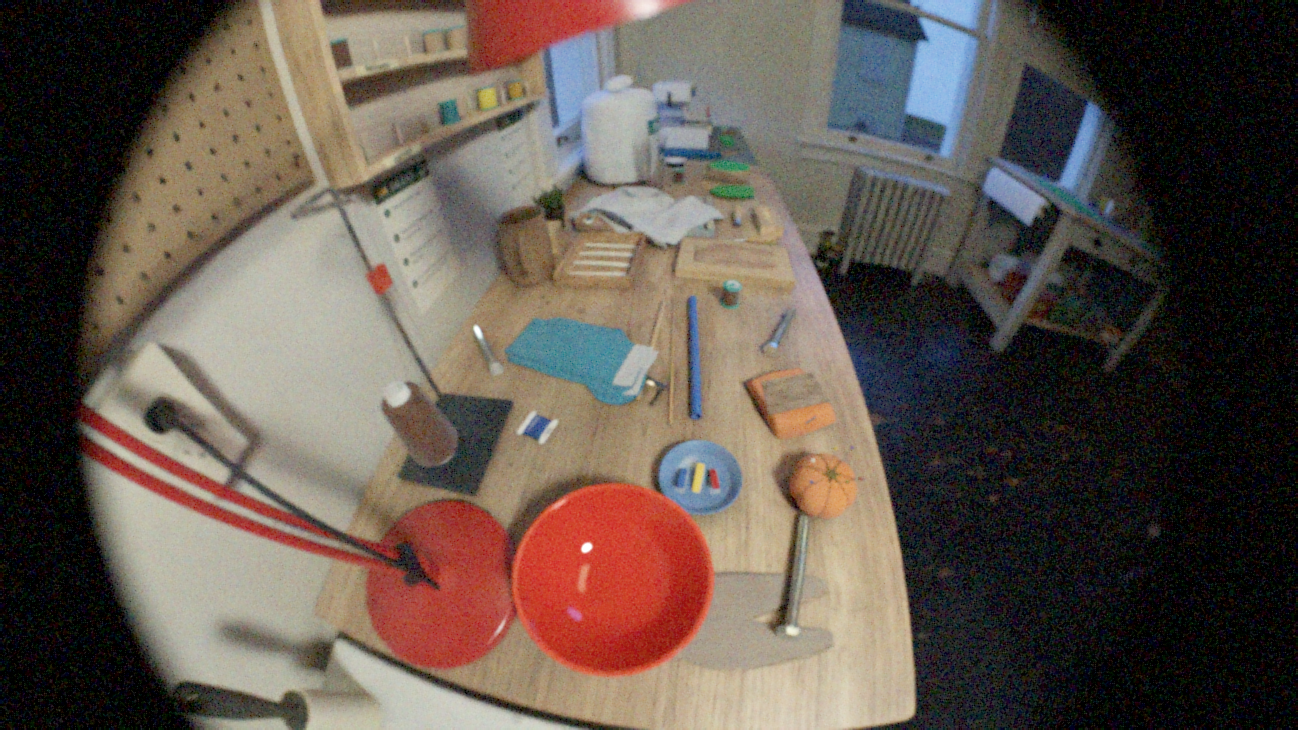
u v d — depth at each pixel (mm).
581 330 518
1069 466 1005
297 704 165
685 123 1196
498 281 649
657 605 281
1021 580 775
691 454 386
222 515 116
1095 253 922
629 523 322
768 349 479
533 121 734
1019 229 1607
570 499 313
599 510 321
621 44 1430
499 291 625
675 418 426
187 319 169
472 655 249
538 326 535
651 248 698
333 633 312
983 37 924
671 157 1094
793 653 250
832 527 325
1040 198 994
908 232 1705
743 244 663
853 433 396
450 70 422
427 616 262
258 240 227
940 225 1615
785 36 1270
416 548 304
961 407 1292
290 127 208
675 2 93
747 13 1221
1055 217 978
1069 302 1370
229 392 216
